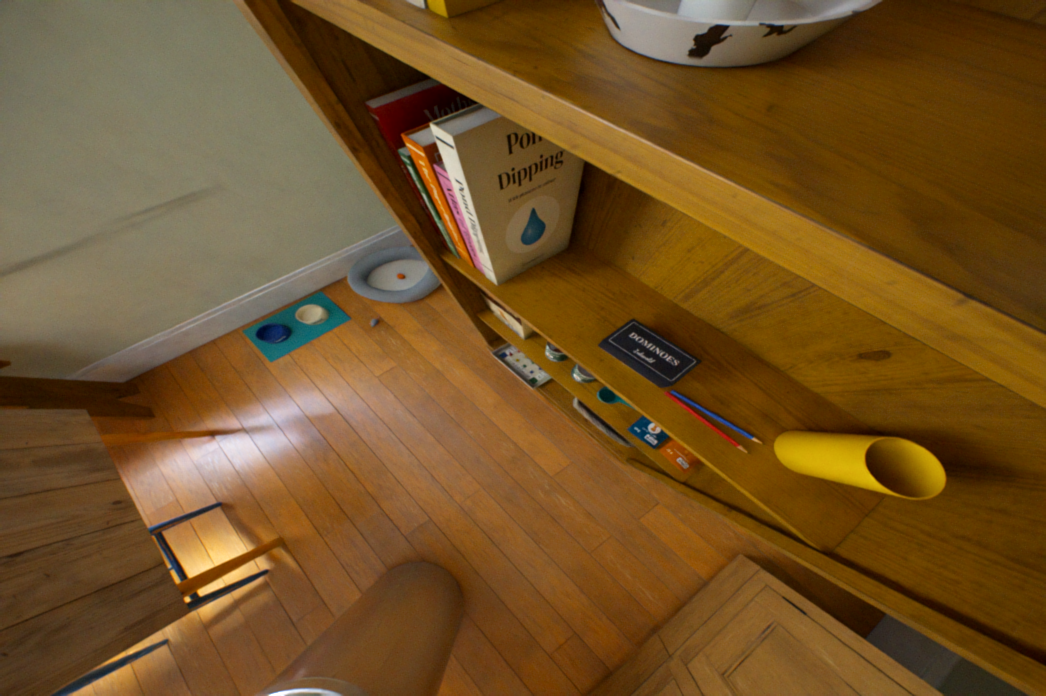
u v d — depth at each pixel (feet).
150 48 1.932
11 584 1.610
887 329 0.836
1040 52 0.364
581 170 1.052
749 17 0.385
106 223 2.525
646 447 2.126
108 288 2.936
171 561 2.628
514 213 1.044
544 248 1.407
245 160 2.692
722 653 2.340
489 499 3.281
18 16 1.619
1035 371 0.239
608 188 1.141
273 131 2.630
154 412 3.725
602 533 3.138
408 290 4.059
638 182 0.359
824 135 0.309
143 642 2.843
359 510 3.259
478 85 0.416
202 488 3.371
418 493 3.316
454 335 4.085
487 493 3.305
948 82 0.342
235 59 2.167
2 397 2.761
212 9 1.938
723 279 1.102
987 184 0.277
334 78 0.766
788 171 0.288
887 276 0.258
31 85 1.809
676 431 1.180
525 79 0.359
